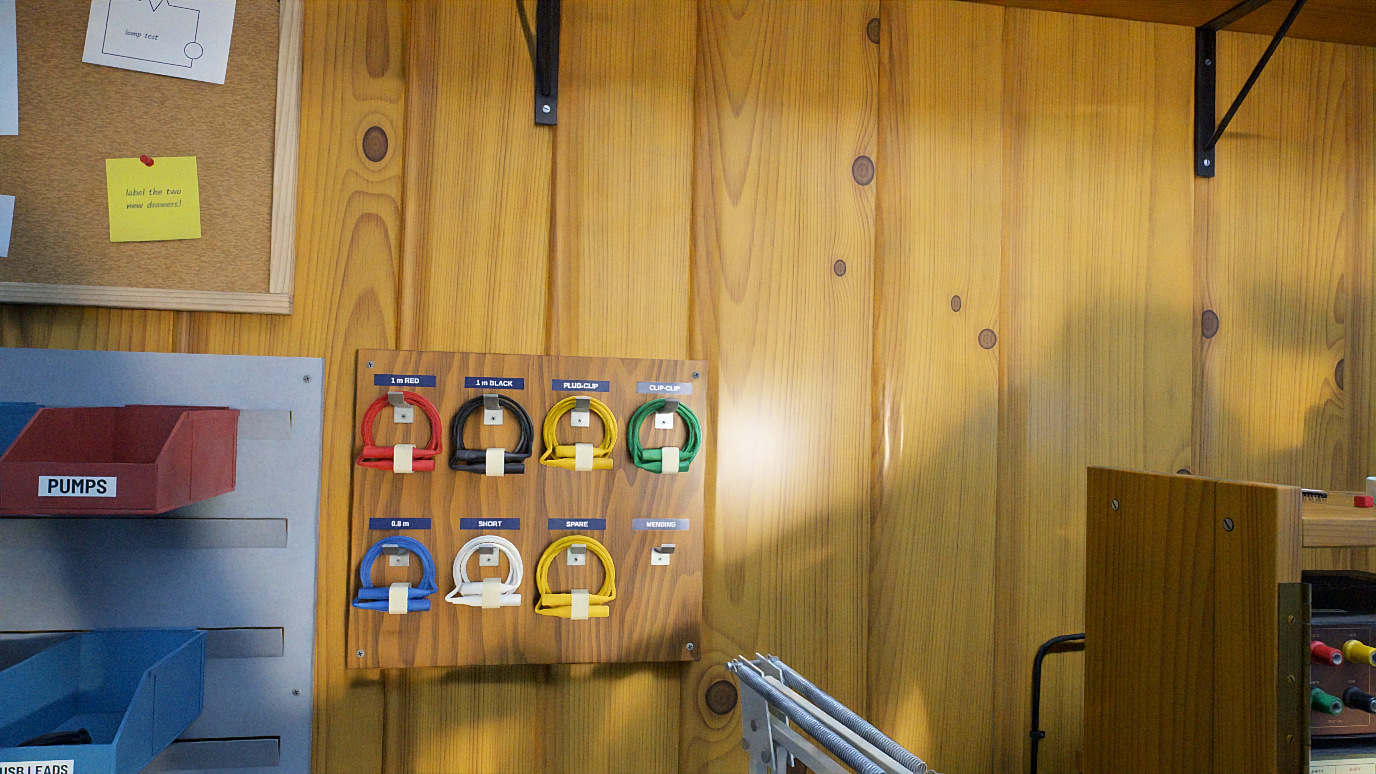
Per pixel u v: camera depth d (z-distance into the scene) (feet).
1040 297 3.122
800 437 2.962
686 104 2.921
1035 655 3.090
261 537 2.619
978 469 3.069
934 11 3.078
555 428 2.773
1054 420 3.121
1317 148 3.331
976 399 3.073
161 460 2.078
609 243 2.868
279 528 2.619
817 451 2.971
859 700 2.977
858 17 3.029
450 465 2.656
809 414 2.969
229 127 2.644
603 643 2.784
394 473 2.687
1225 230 3.256
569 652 2.765
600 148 2.869
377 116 2.753
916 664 3.015
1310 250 3.316
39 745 2.227
